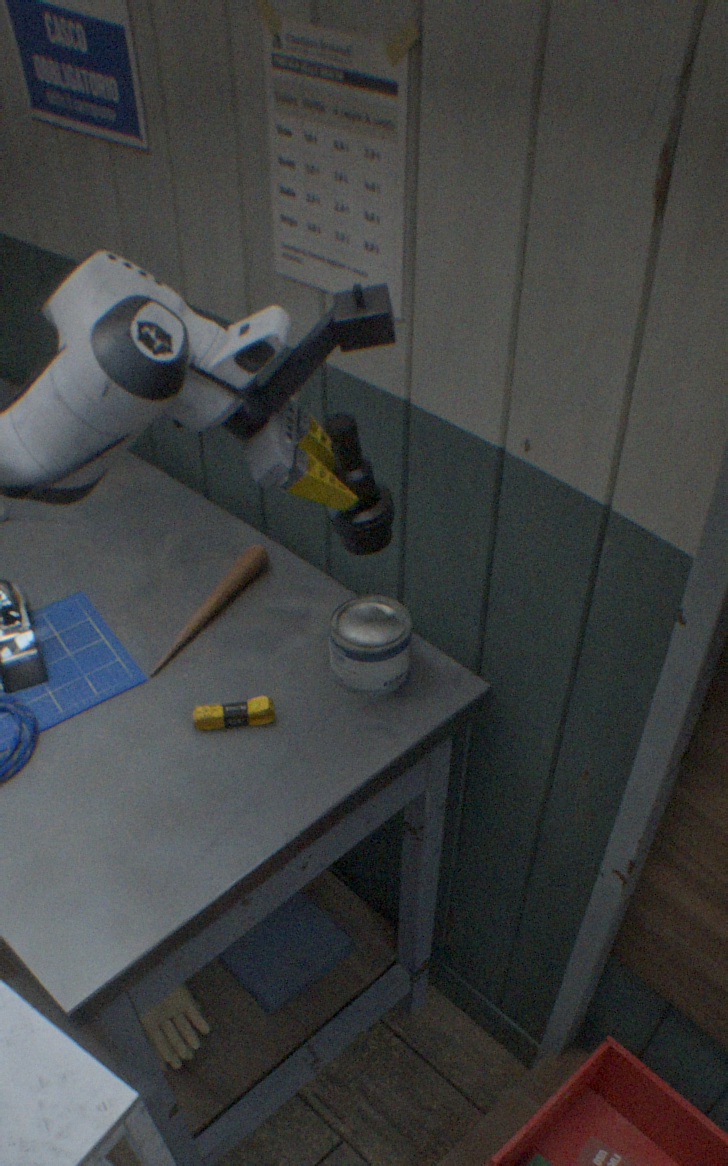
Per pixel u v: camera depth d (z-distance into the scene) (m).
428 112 0.772
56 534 1.429
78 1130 0.951
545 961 1.643
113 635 1.301
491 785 1.446
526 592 1.138
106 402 0.678
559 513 1.020
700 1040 1.440
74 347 0.665
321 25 0.780
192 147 1.005
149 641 1.298
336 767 1.185
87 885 1.092
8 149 1.255
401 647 1.202
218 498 1.492
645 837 1.167
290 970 1.792
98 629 1.307
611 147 0.682
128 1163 1.817
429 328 0.969
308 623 1.318
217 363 0.754
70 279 0.680
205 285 1.170
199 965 1.246
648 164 0.671
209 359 0.755
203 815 1.145
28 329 1.571
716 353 0.755
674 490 0.890
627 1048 1.615
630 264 0.751
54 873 1.099
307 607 1.336
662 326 0.774
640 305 0.775
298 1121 1.872
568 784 1.310
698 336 0.756
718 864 1.145
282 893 1.291
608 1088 1.586
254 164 0.962
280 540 1.444
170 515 1.450
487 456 1.040
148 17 0.915
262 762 1.188
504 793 1.434
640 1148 1.575
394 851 1.802
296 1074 1.751
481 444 1.034
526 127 0.720
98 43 0.987
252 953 1.808
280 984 1.776
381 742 1.207
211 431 1.386
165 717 1.225
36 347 1.593
